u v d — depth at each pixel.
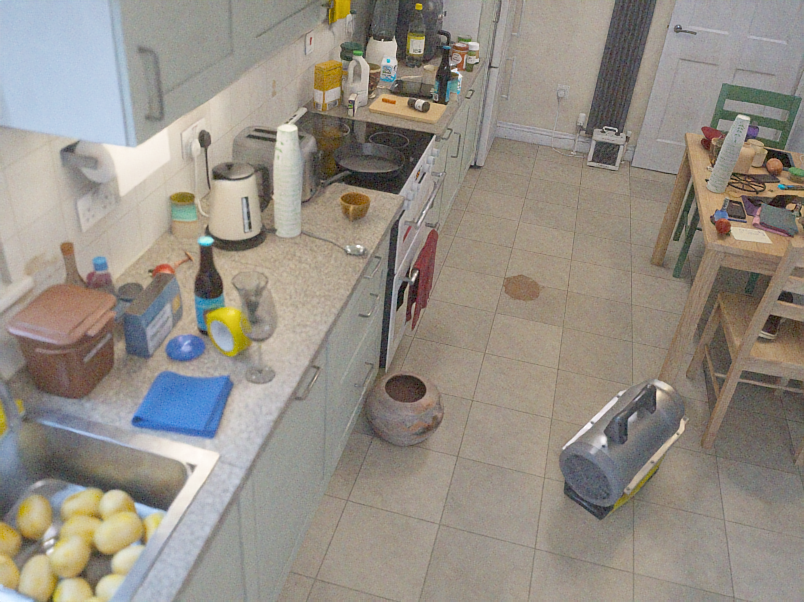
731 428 3.029
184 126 2.168
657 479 2.759
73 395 1.570
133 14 1.258
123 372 1.668
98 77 1.297
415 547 2.419
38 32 1.277
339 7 3.165
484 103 4.656
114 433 1.507
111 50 1.262
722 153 3.059
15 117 1.389
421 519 2.515
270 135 2.369
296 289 2.001
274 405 1.624
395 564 2.358
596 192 4.804
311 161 2.361
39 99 1.353
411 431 2.640
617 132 5.007
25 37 1.289
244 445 1.519
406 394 2.905
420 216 2.693
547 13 4.901
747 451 2.924
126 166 1.679
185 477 1.479
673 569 2.428
